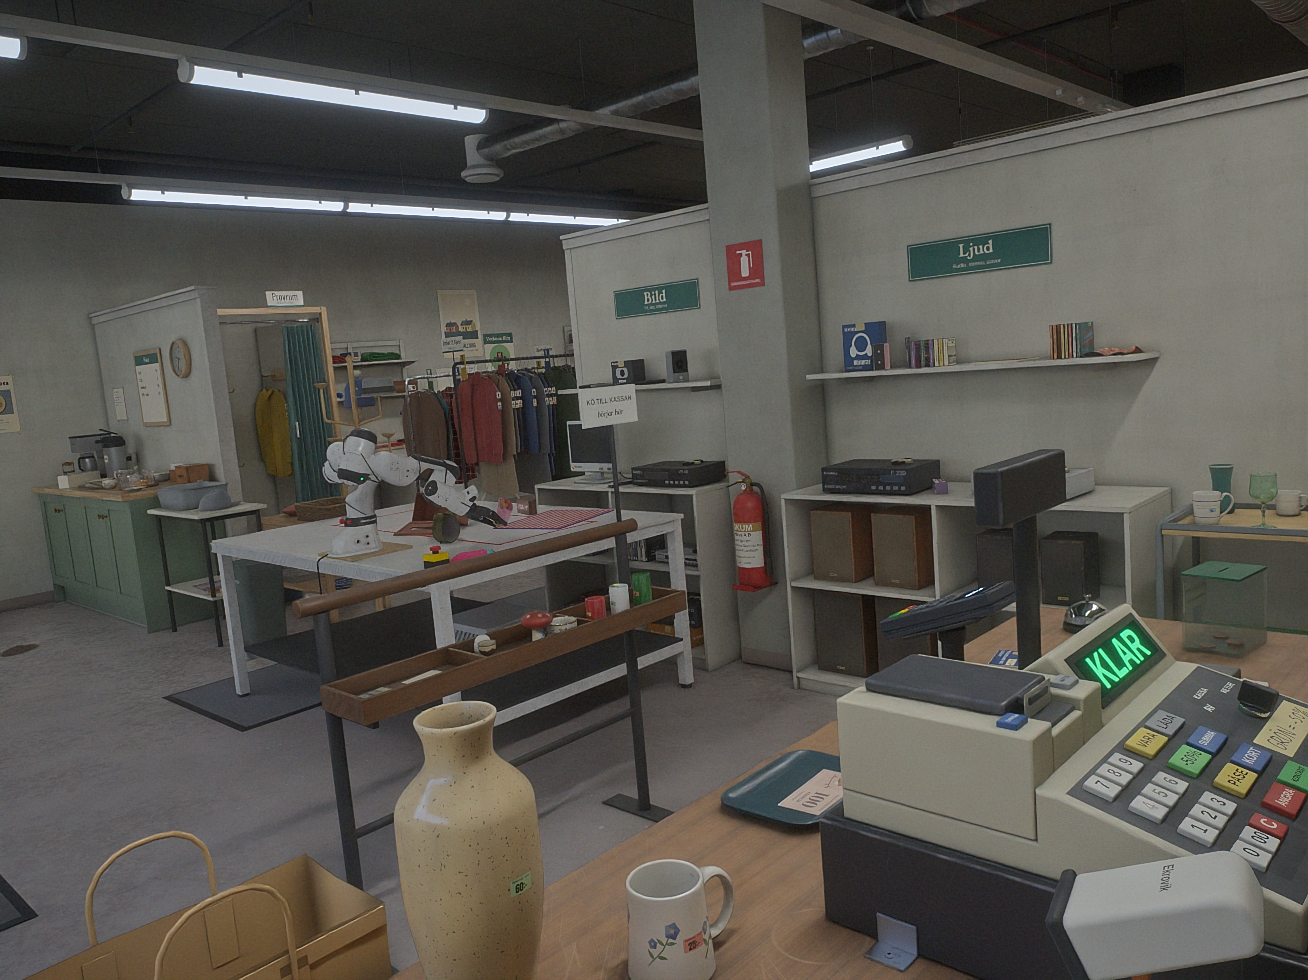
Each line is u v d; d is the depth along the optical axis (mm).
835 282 4409
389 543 4162
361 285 9589
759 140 4241
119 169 7998
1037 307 3816
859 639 4141
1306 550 3324
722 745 3766
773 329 4335
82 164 7802
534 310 11159
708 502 4620
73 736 4505
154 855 3253
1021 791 810
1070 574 3500
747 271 4381
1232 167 3307
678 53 6685
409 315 9985
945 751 853
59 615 7191
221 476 6643
